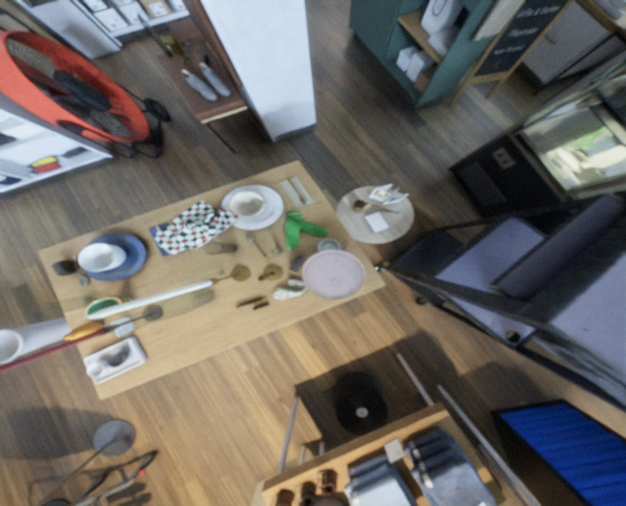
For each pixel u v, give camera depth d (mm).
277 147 1521
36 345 1099
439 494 615
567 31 1299
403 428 770
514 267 429
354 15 1499
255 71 943
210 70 1015
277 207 637
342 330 1295
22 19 1251
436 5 1096
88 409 1220
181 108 1581
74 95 1042
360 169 1489
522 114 1567
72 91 1029
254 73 950
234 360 1266
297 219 641
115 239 622
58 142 1327
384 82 1620
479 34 993
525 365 1258
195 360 576
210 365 1261
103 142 1448
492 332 663
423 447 713
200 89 1039
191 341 584
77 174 1486
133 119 1405
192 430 1200
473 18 932
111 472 1164
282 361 1264
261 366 1259
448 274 704
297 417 1211
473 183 1275
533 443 1012
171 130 1548
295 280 600
